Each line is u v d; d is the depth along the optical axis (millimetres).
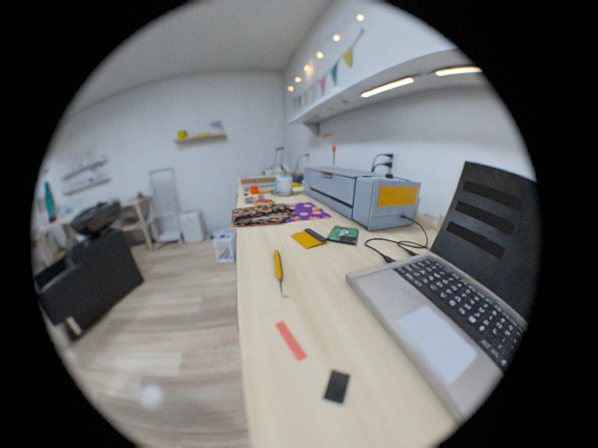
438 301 204
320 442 94
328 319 221
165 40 861
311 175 806
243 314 232
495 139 275
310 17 866
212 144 2234
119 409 494
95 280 1057
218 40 1121
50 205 1530
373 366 155
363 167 956
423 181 596
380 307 213
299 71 1511
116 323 1073
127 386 653
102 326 1005
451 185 479
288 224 536
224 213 2705
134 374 743
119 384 642
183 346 1007
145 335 1034
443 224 299
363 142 906
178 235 2332
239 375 865
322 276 305
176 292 1499
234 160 2411
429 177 564
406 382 131
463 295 203
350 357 169
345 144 1081
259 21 913
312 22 938
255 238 452
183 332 1111
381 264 329
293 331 206
